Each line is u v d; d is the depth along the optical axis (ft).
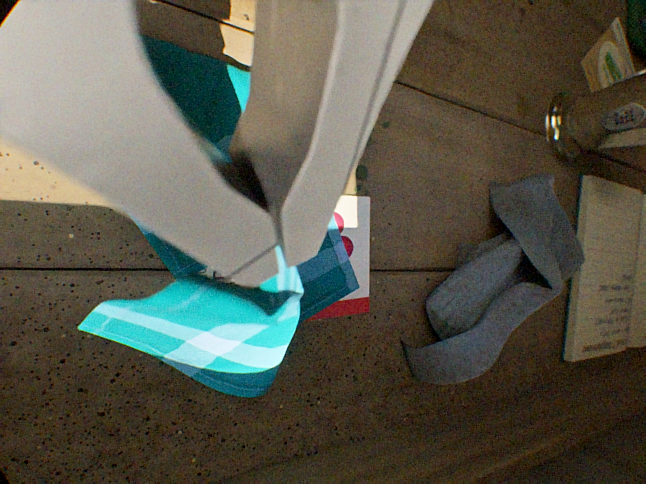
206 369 0.386
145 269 0.530
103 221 0.476
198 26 0.517
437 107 0.770
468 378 0.679
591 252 1.098
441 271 0.829
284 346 0.402
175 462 0.545
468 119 0.822
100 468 0.493
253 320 0.225
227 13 0.537
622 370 1.232
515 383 0.997
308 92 0.167
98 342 0.482
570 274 0.924
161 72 0.455
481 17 0.821
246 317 0.220
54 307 0.455
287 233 0.217
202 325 0.304
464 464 0.657
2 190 0.420
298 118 0.180
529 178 0.888
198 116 0.510
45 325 0.451
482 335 0.663
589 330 1.125
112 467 0.501
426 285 0.790
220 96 0.524
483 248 0.797
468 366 0.668
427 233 0.780
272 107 0.198
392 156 0.716
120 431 0.503
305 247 0.243
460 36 0.791
